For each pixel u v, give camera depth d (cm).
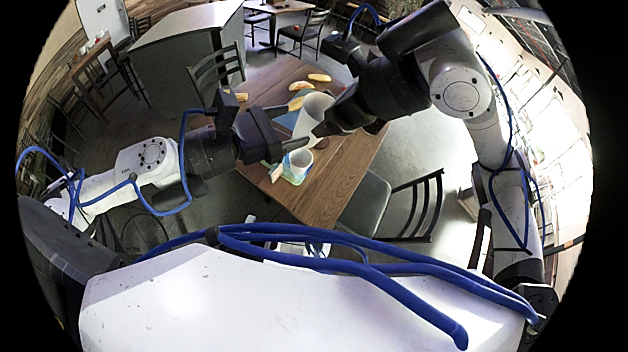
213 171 25.6
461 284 5.2
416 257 7.7
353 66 21.0
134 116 148.4
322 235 10.2
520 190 13.4
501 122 12.9
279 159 30.6
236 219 127.2
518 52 354.7
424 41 11.7
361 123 25.0
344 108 24.8
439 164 182.6
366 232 91.5
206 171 24.7
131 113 149.4
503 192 16.4
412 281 6.3
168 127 149.5
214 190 133.2
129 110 150.7
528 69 293.3
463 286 5.1
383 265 8.3
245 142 27.3
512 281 7.2
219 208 128.2
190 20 81.5
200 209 125.0
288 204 62.7
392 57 15.3
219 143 24.5
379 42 14.9
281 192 64.1
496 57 549.8
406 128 195.8
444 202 161.3
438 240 141.7
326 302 5.0
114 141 130.8
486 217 19.3
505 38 384.2
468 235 148.4
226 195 133.3
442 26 9.0
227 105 19.3
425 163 178.4
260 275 5.6
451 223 151.8
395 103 18.5
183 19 83.3
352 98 22.8
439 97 12.3
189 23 78.8
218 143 24.5
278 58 215.9
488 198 19.6
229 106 19.5
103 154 121.2
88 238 6.5
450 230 148.1
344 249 129.4
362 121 24.5
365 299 5.3
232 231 11.3
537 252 5.7
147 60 79.0
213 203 128.9
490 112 12.8
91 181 15.1
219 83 120.2
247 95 78.1
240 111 76.4
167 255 5.5
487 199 19.8
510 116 10.9
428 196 75.3
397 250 8.3
